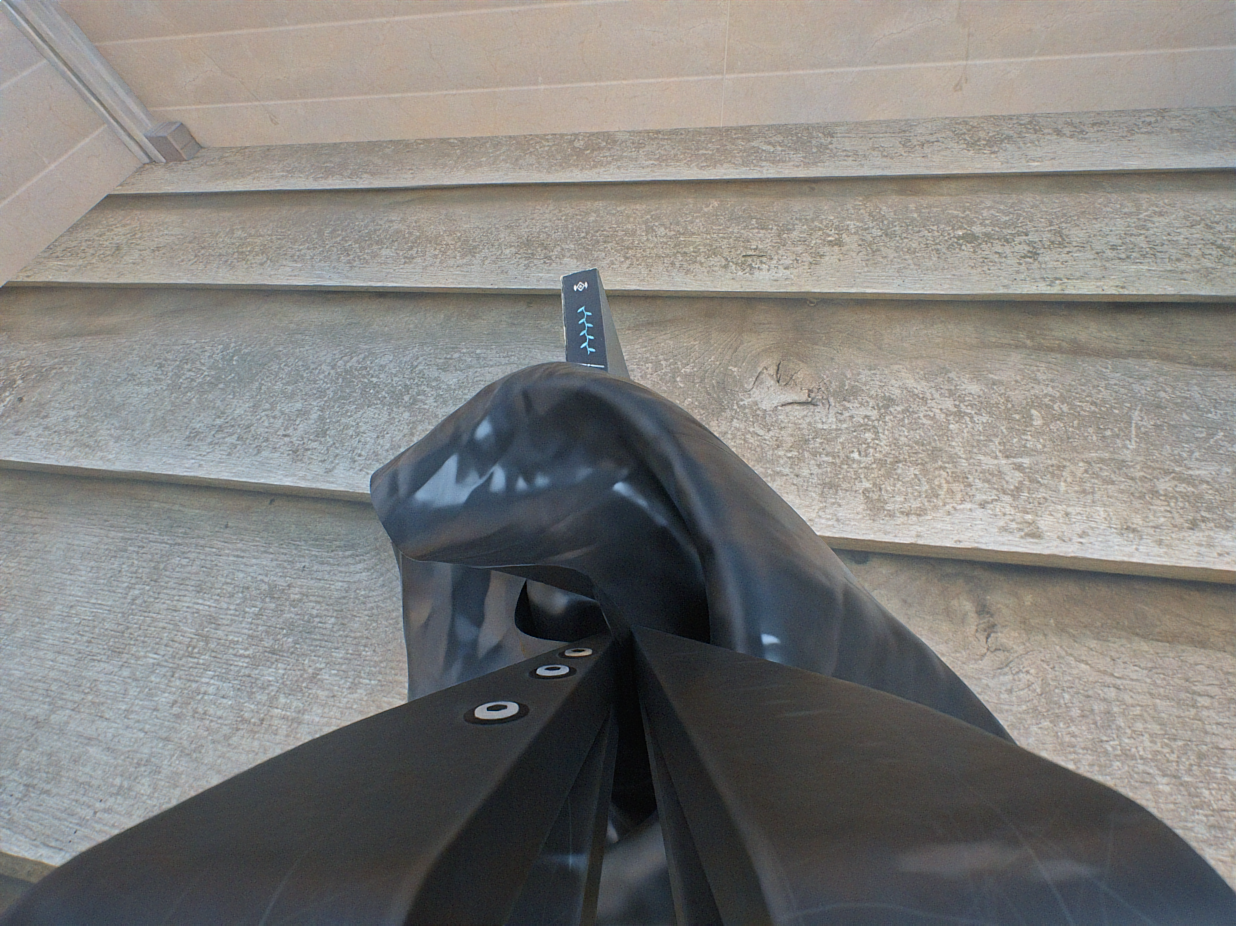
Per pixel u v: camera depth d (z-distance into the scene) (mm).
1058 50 363
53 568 270
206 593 252
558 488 136
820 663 82
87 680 235
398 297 361
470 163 451
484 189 425
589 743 59
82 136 472
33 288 419
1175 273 296
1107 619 203
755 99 417
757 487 103
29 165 437
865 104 409
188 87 475
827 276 325
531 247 376
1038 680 195
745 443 265
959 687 99
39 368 362
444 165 454
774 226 358
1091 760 180
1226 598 203
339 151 490
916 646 100
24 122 432
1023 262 313
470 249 382
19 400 345
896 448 254
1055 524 226
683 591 122
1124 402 254
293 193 456
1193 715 184
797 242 346
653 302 330
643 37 391
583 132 459
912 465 248
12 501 298
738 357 297
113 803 206
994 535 226
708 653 63
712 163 409
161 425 318
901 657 95
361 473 282
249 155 507
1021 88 385
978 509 233
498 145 463
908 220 346
